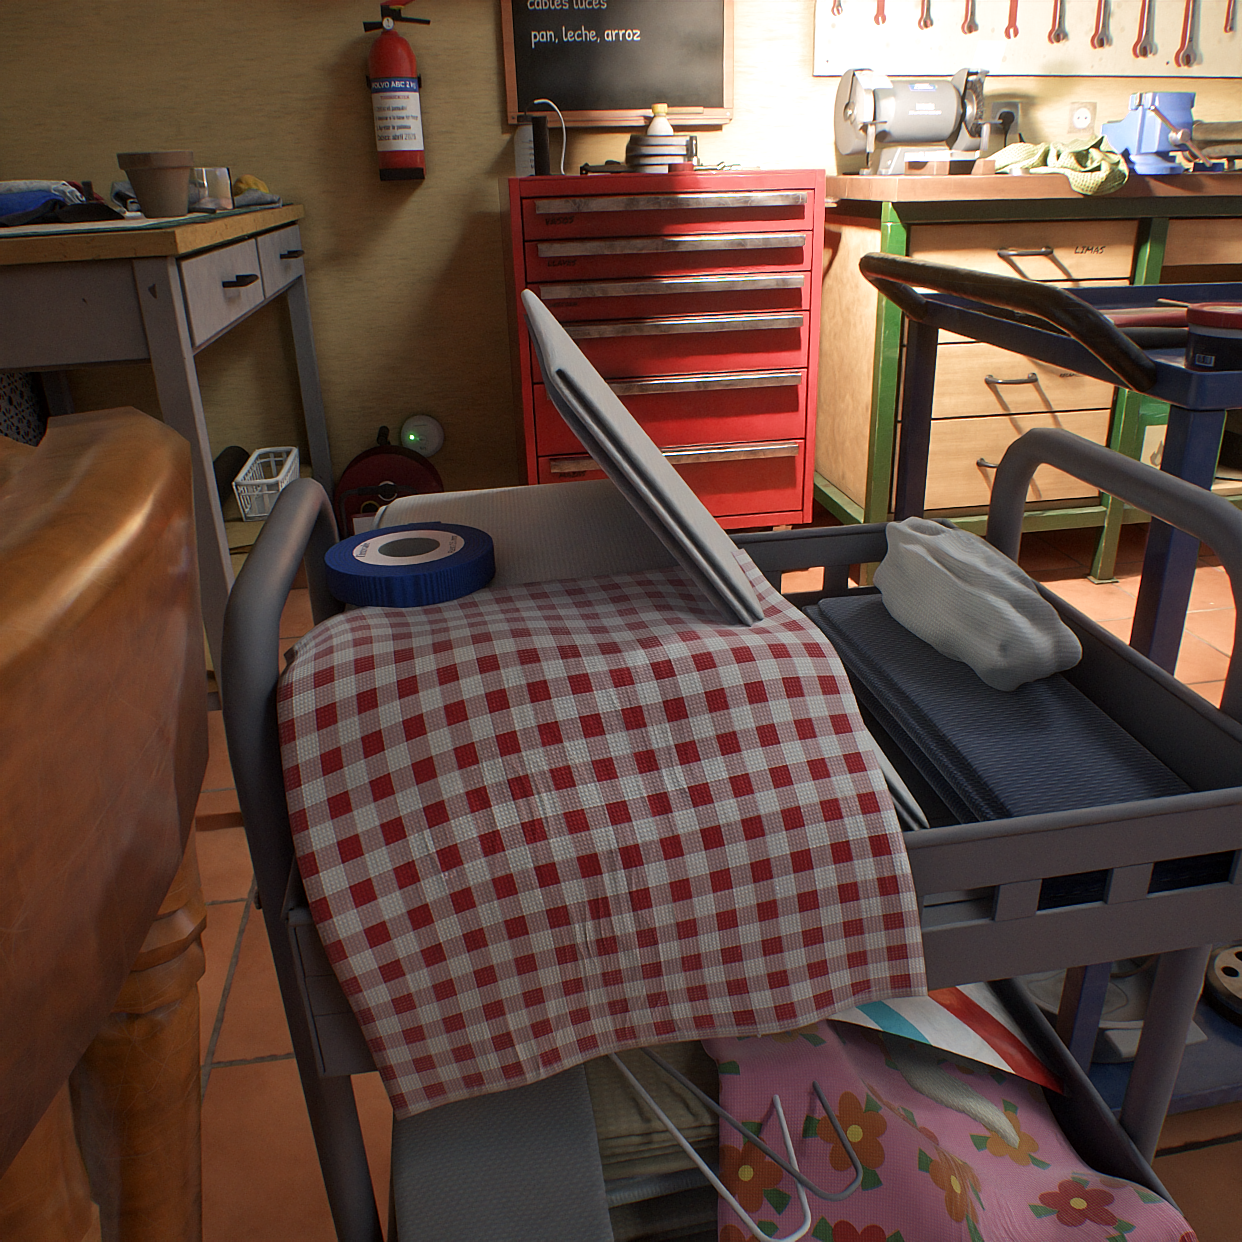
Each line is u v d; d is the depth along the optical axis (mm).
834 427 2542
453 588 445
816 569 2554
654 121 2366
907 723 553
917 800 537
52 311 1288
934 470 2267
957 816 502
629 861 366
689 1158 520
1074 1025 858
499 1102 510
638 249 2103
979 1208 509
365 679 377
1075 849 399
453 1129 495
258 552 437
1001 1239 503
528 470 2281
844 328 2413
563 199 2057
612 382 2223
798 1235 439
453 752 369
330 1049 379
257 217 1814
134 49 2256
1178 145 1982
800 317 2211
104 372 2511
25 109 2266
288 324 2539
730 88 2475
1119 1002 1047
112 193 1970
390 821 362
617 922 368
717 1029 393
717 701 383
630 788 373
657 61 2433
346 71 2343
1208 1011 1033
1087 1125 598
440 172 2460
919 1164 499
